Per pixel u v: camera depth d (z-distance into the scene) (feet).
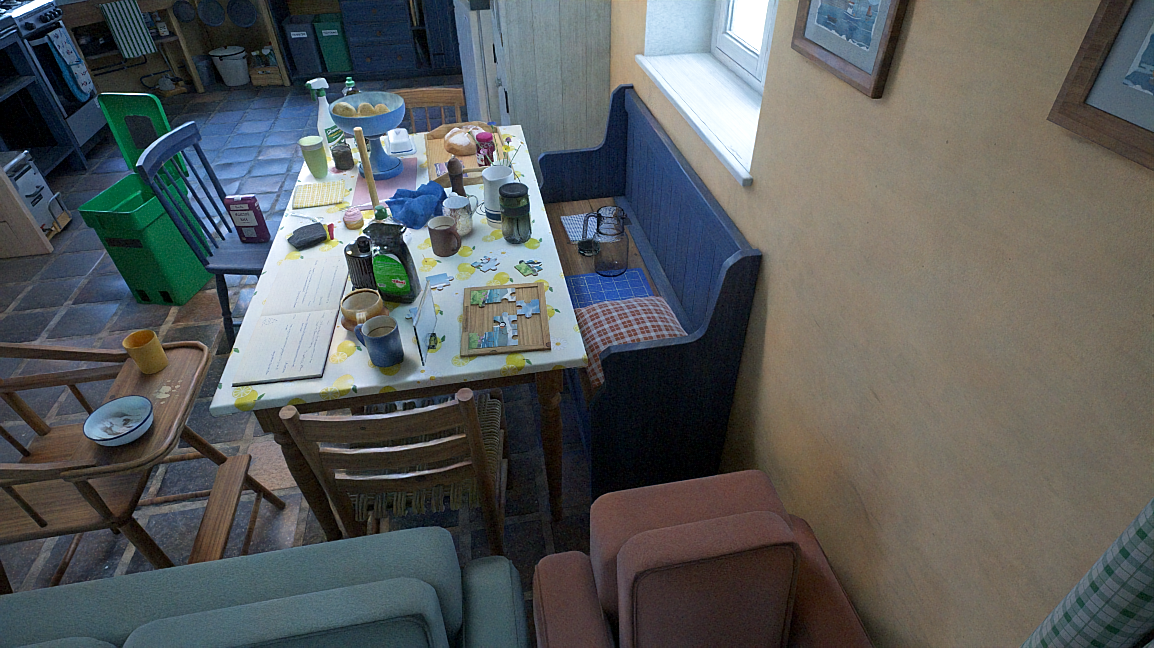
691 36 7.484
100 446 4.255
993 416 2.808
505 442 6.364
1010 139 2.537
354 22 16.852
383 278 5.283
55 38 12.667
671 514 3.663
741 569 3.316
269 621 3.187
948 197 2.914
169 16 16.075
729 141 5.501
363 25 16.939
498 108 12.482
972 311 2.854
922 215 3.101
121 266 9.225
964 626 3.170
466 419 4.168
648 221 7.990
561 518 6.541
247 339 5.068
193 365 4.884
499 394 5.947
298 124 15.401
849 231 3.740
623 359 5.378
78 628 3.316
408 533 3.738
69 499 4.661
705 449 6.385
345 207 6.753
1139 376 2.141
